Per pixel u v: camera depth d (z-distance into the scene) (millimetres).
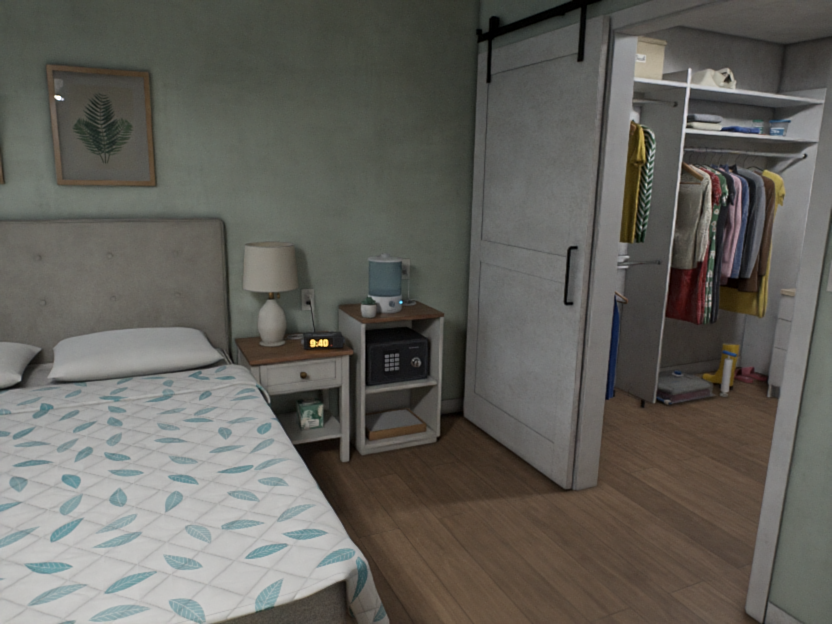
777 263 4606
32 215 2694
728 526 2643
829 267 1789
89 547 1387
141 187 2856
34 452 1842
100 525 1474
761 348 4774
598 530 2594
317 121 3139
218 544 1411
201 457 1839
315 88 3101
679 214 3921
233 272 3113
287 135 3089
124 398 2268
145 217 2889
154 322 2937
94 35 2656
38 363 2758
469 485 2950
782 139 4114
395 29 3213
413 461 3185
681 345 4622
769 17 3734
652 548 2474
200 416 2145
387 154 3334
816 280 1815
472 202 3610
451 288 3673
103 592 1239
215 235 2977
